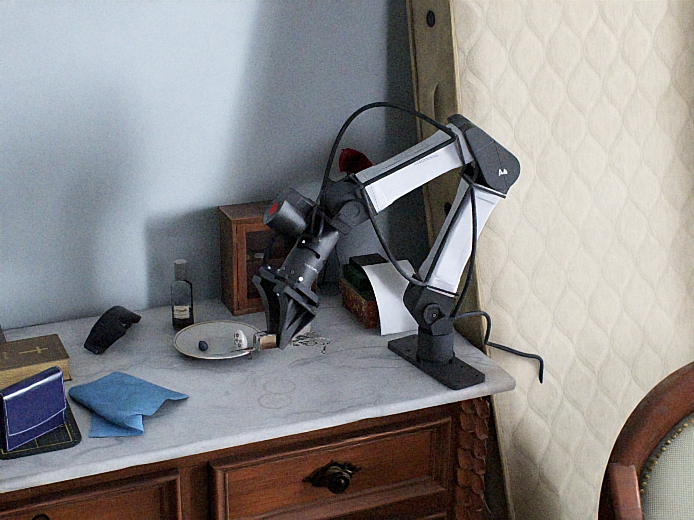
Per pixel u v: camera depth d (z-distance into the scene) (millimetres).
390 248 2356
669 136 2157
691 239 2197
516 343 2036
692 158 2183
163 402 1808
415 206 2345
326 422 1769
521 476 2041
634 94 2114
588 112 2074
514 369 2034
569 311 2081
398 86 2235
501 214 2012
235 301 2121
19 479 1595
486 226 2009
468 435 1936
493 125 1992
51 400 1692
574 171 2073
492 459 2070
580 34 2044
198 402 1809
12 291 2064
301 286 1763
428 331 1909
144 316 2124
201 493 1776
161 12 2000
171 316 2126
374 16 2164
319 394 1840
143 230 2125
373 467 1892
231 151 2141
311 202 1790
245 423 1747
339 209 1767
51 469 1616
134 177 2083
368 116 2232
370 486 1903
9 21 1903
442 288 1864
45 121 1983
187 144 2102
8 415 1632
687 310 2201
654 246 2158
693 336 2207
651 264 2156
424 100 2082
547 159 2046
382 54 2198
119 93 2019
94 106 2009
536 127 2030
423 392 1850
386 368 1931
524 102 2016
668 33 2124
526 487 2043
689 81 2159
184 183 2126
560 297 2074
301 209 1771
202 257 2192
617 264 2124
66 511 1689
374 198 1778
